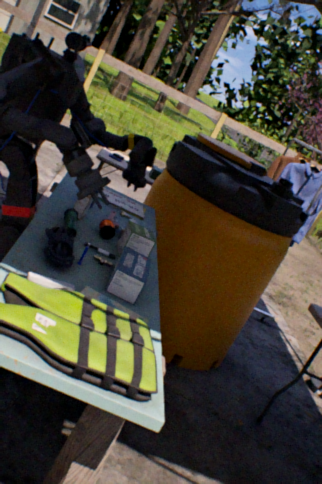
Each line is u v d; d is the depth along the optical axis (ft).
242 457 9.257
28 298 4.804
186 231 10.415
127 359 4.548
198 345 11.004
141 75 31.943
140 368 4.508
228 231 10.240
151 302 6.367
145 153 7.827
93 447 5.325
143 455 8.092
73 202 8.465
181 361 11.058
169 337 10.850
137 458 7.968
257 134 33.092
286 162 16.468
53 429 7.682
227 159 11.182
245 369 12.489
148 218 9.725
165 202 10.745
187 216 10.395
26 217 7.649
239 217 10.266
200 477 8.255
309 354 15.422
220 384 11.257
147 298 6.418
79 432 6.072
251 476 8.890
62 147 5.940
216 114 32.691
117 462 7.691
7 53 6.911
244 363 12.762
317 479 9.742
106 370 4.264
